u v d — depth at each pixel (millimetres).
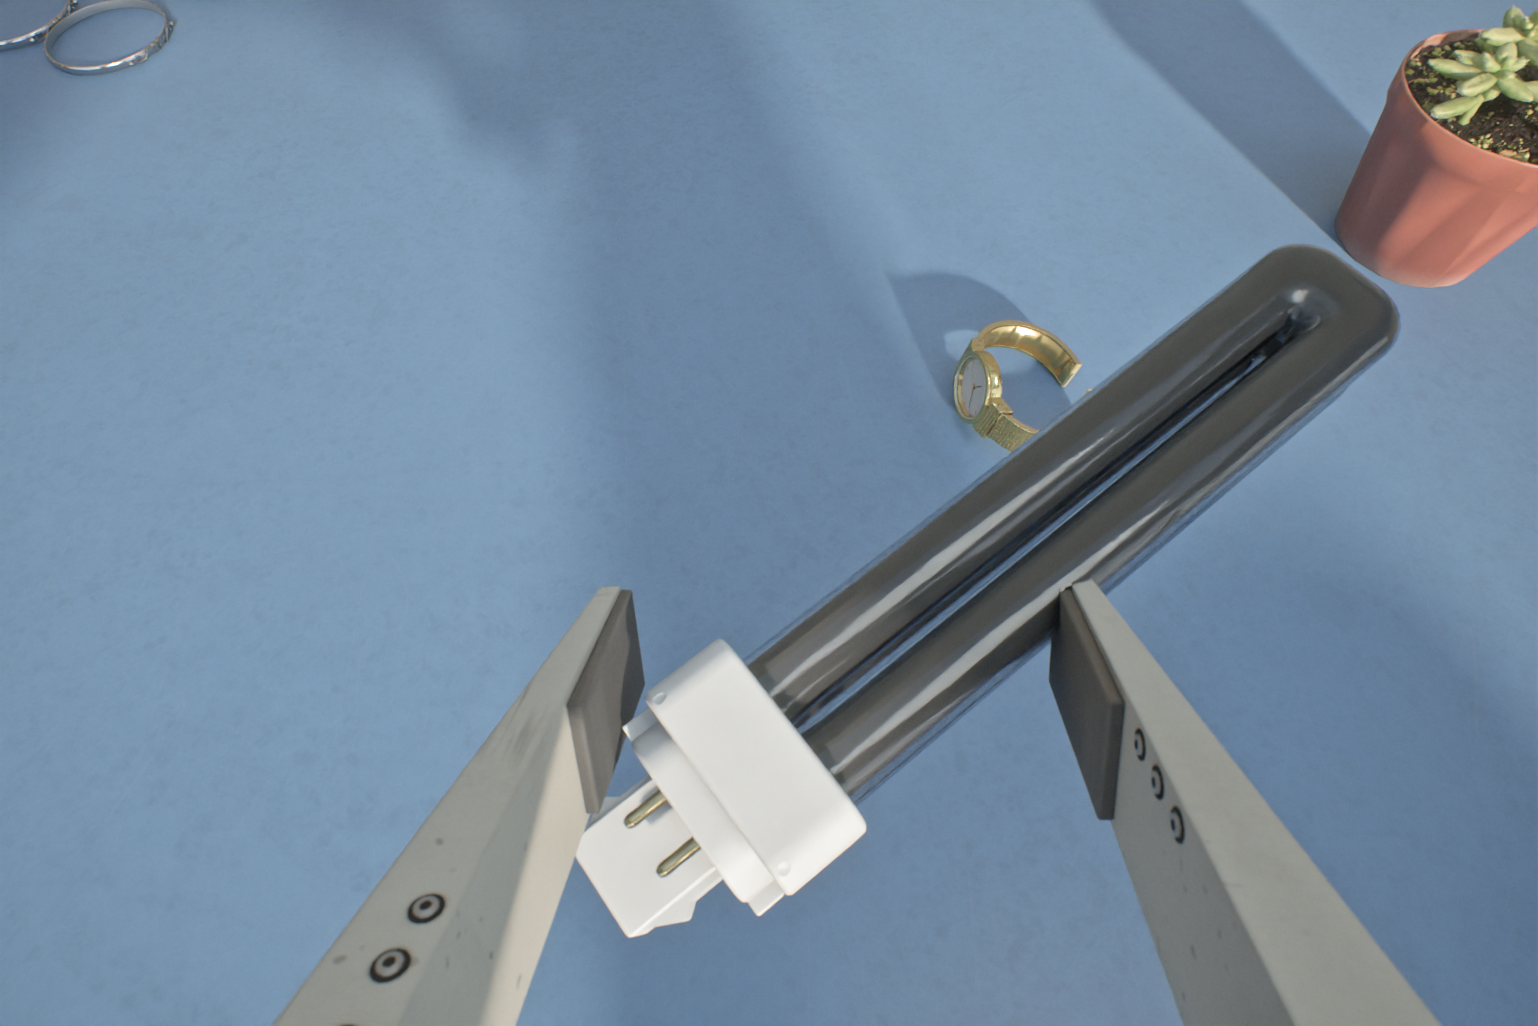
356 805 296
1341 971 72
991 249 424
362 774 301
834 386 383
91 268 424
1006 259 420
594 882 128
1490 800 293
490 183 451
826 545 344
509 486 359
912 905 279
